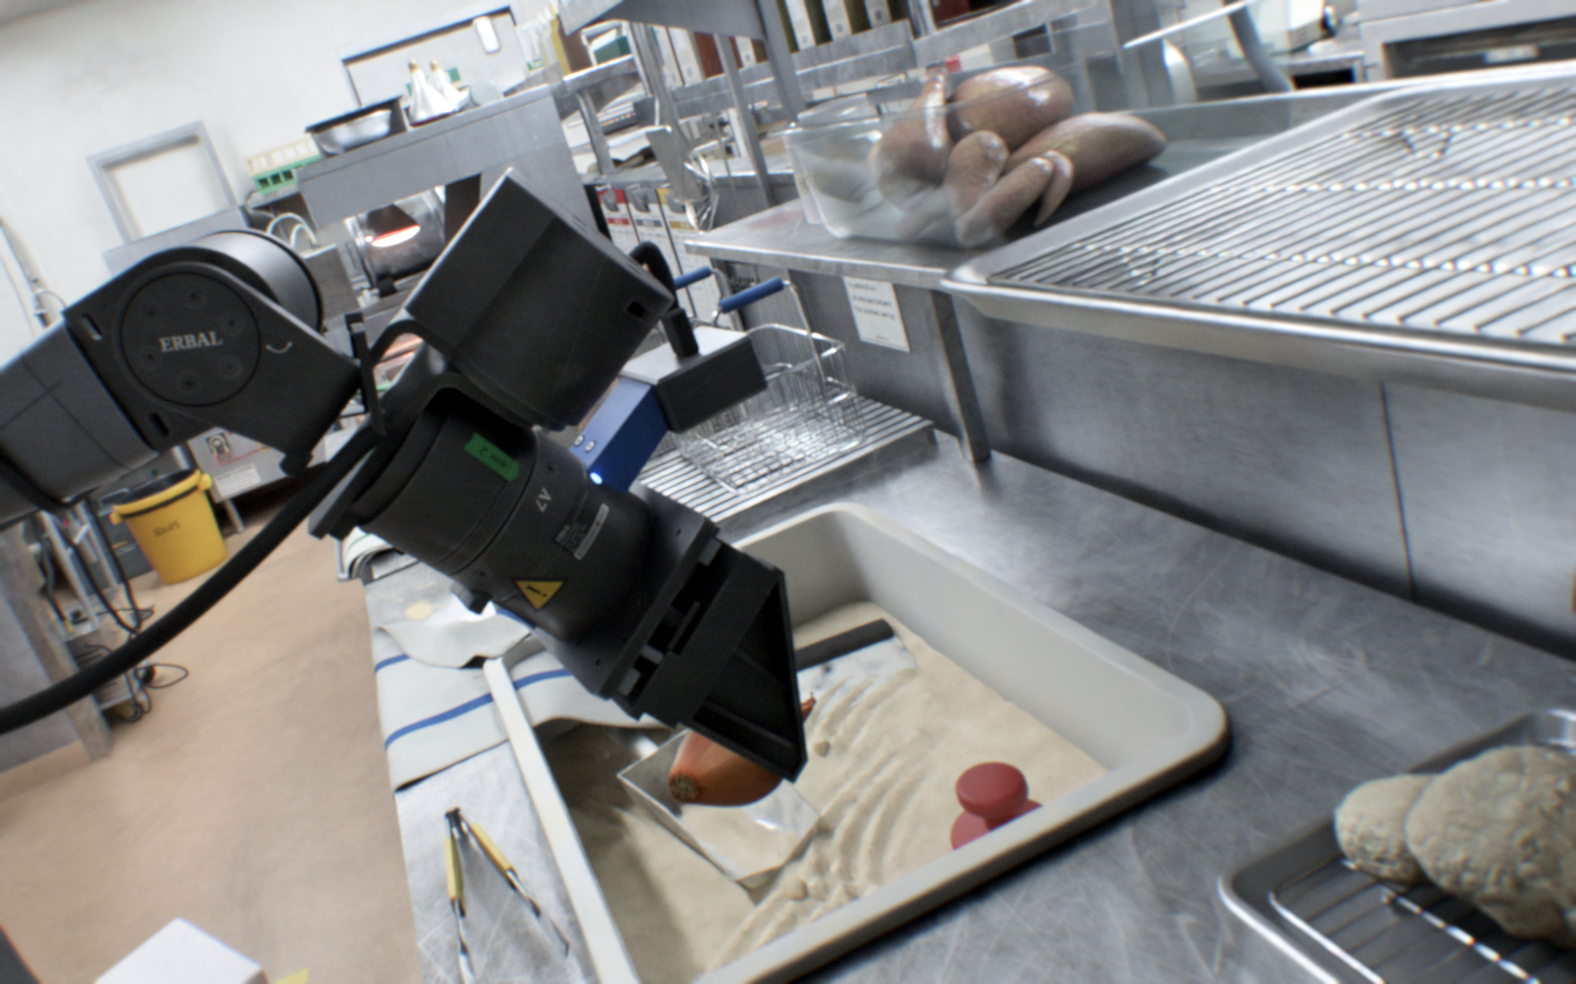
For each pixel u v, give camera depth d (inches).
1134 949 25.01
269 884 104.55
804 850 37.78
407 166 103.14
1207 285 20.53
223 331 13.95
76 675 12.61
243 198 239.49
